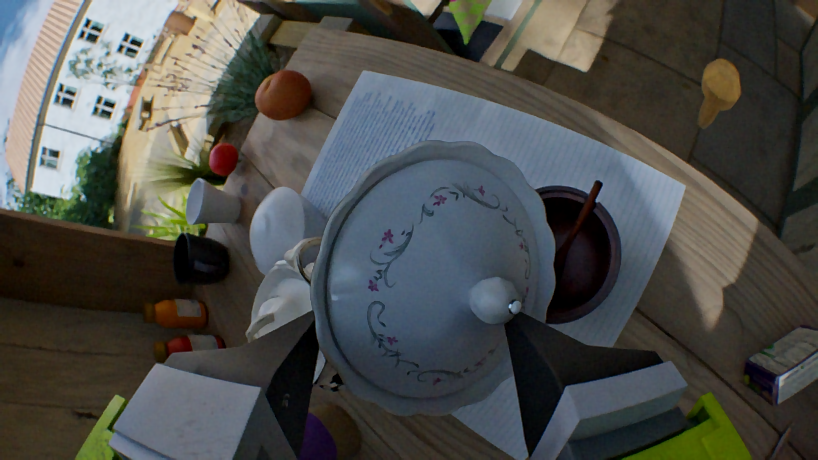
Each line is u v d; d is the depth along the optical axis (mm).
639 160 240
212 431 54
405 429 321
